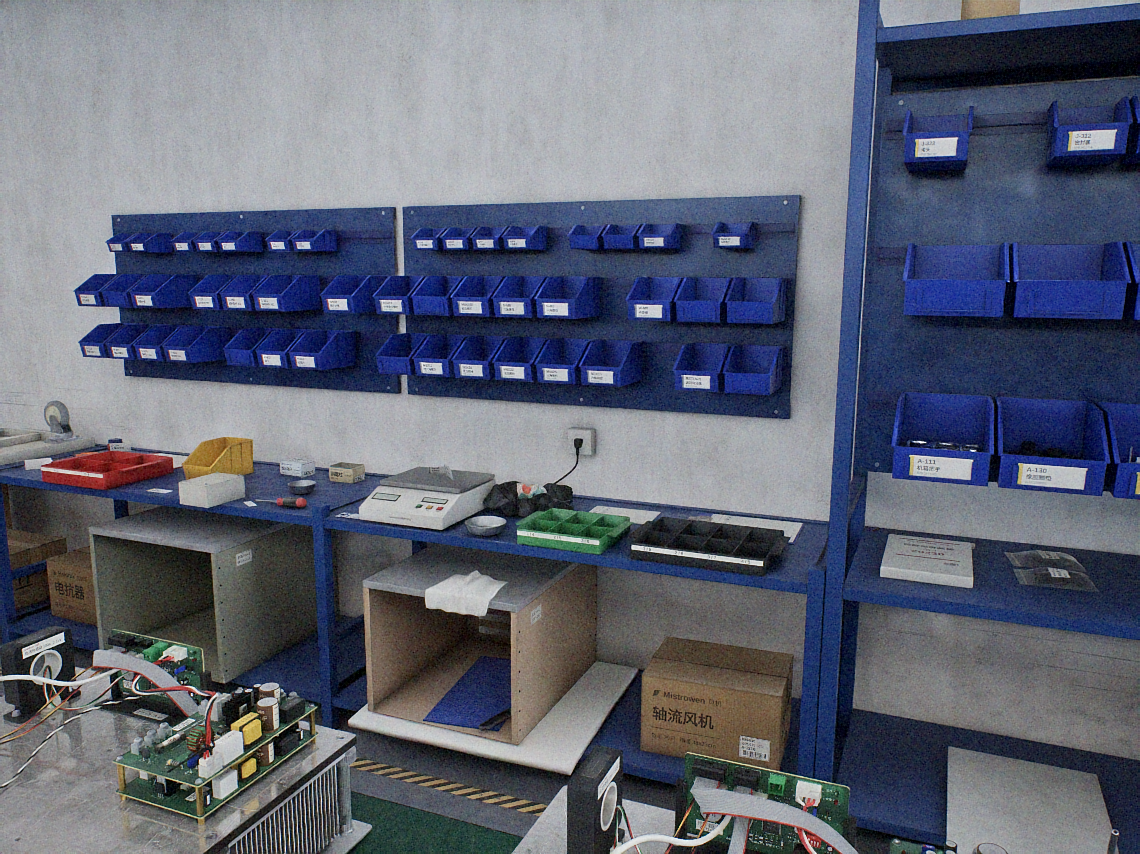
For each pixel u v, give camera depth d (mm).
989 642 2614
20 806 859
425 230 3030
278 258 3359
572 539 2384
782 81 2586
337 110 3181
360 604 3502
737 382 2540
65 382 3946
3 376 4098
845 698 2716
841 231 2589
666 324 2815
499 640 3160
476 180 3014
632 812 854
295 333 3368
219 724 933
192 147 3460
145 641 1031
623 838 814
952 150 1934
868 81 1926
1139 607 2006
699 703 2414
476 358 3022
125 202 3639
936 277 2170
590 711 2675
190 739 864
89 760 940
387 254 3171
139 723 1018
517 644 2429
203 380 3602
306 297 3230
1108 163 1986
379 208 3153
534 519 2550
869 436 2304
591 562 2375
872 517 2686
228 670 2906
